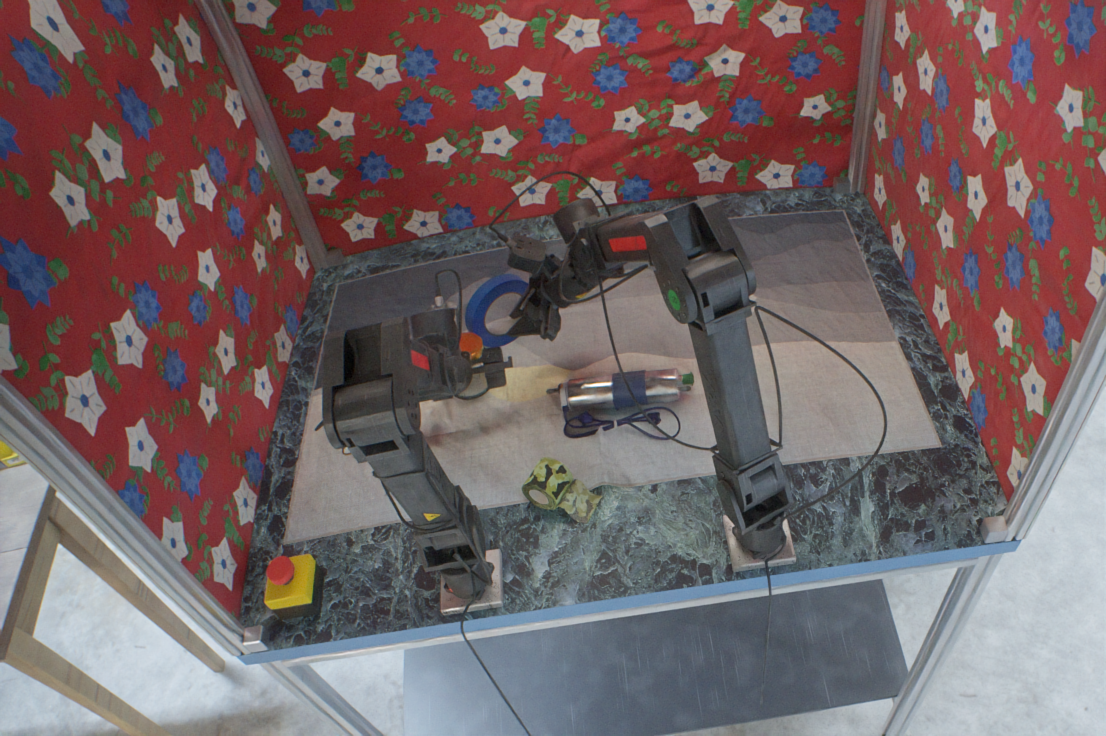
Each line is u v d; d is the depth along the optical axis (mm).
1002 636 2053
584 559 1075
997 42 826
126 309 754
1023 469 1065
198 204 915
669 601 1081
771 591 1045
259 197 1118
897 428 1195
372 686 1948
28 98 605
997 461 1146
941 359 1272
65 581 2075
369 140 1203
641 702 1703
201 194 922
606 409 1200
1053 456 946
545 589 1052
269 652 1001
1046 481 982
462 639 1090
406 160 1264
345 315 1321
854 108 1349
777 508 1013
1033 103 796
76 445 662
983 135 946
